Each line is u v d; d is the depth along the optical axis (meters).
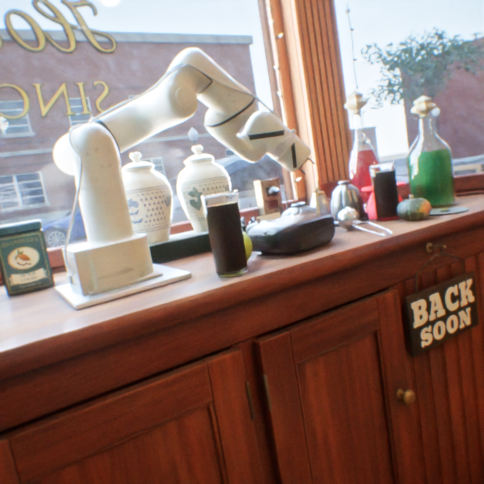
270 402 0.699
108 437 0.575
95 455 0.575
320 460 0.774
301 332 0.730
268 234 0.780
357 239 0.842
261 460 0.725
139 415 0.595
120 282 0.702
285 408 0.720
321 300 0.770
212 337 0.664
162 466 0.623
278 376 0.709
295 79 1.325
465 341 0.998
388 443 0.862
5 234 0.816
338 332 0.772
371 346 0.826
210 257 0.907
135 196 0.897
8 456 0.516
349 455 0.809
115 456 0.588
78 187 0.689
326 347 0.759
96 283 0.683
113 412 0.576
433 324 0.891
